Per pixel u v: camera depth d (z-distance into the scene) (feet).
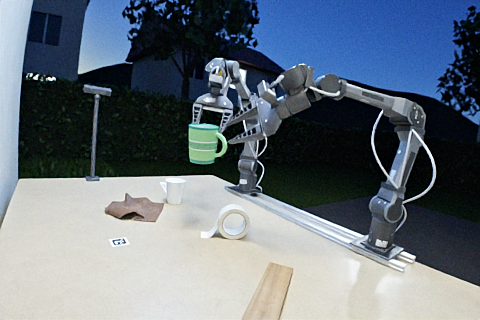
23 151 13.876
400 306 1.671
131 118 17.720
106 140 16.824
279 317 1.437
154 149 18.842
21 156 13.615
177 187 3.219
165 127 19.099
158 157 19.479
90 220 2.436
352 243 2.522
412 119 2.228
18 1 2.569
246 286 1.764
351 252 2.505
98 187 3.522
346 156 33.541
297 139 29.529
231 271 1.930
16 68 3.446
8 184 3.294
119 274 1.678
